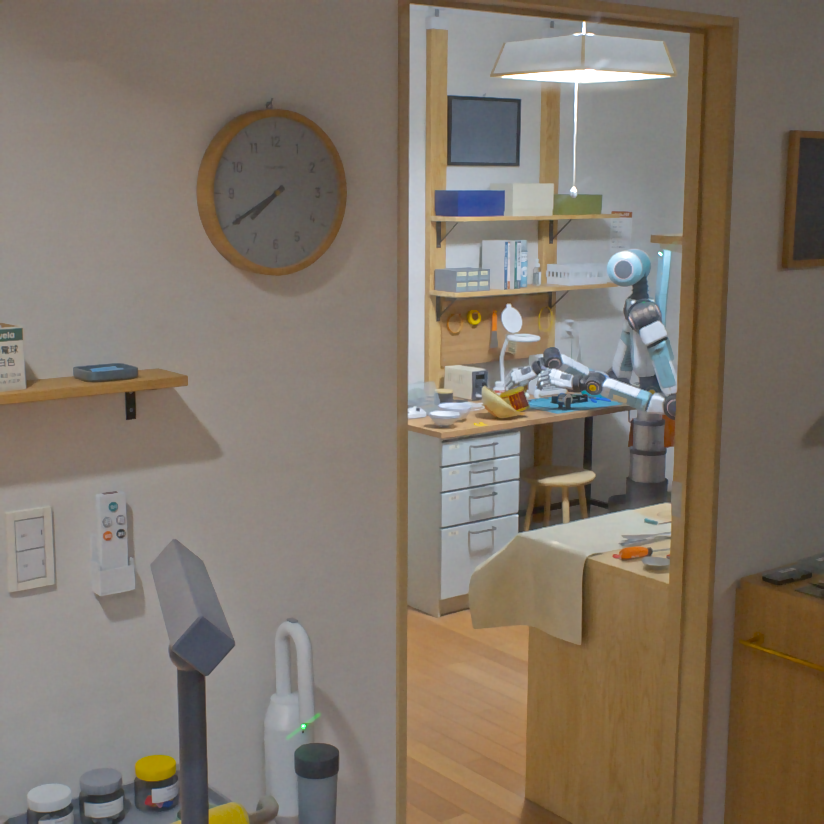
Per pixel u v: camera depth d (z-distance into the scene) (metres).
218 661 0.759
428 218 5.750
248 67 2.072
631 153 6.491
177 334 2.061
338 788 2.384
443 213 5.692
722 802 3.097
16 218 1.880
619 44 4.270
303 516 2.255
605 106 6.340
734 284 2.862
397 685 2.429
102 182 1.951
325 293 2.219
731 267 2.848
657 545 3.491
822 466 3.153
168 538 2.101
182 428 2.089
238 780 2.248
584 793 3.479
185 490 2.108
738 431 2.940
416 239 5.759
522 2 2.382
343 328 2.251
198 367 2.092
